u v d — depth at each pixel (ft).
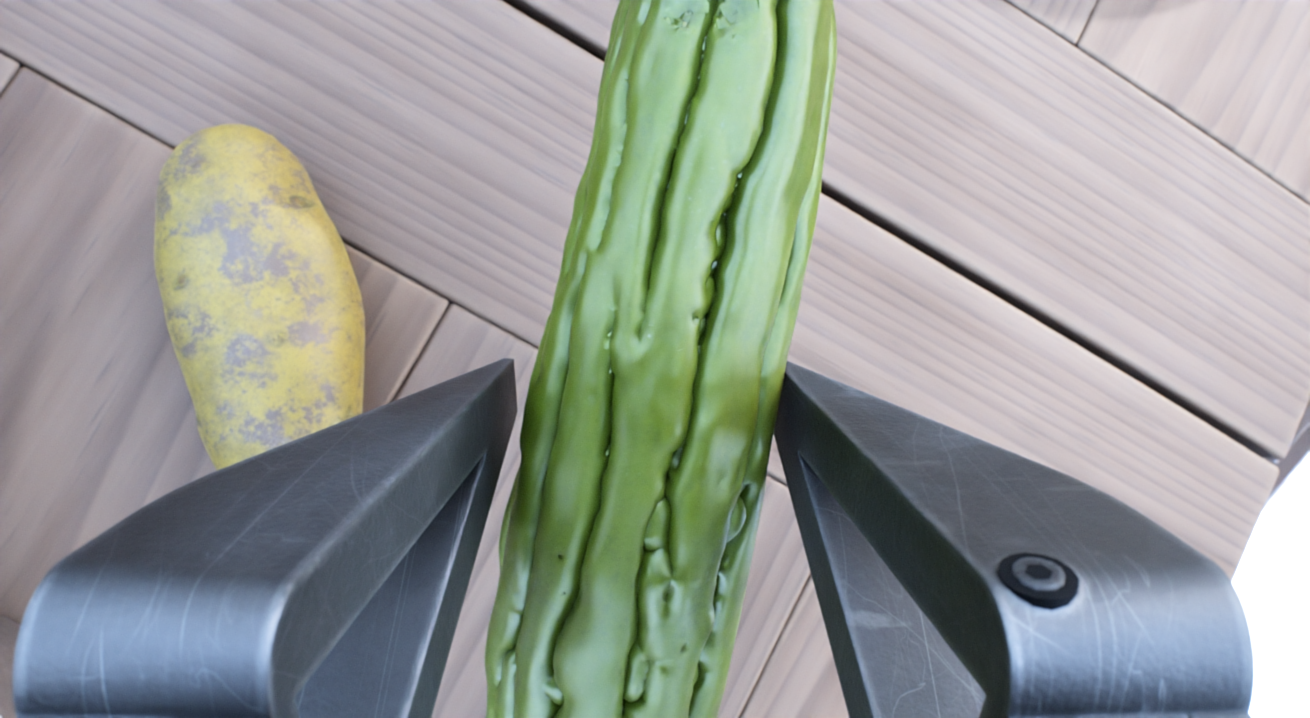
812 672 0.918
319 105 0.872
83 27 0.839
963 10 0.997
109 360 0.824
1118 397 0.998
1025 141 0.999
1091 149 1.013
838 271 0.952
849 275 0.954
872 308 0.955
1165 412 1.007
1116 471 0.991
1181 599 0.237
